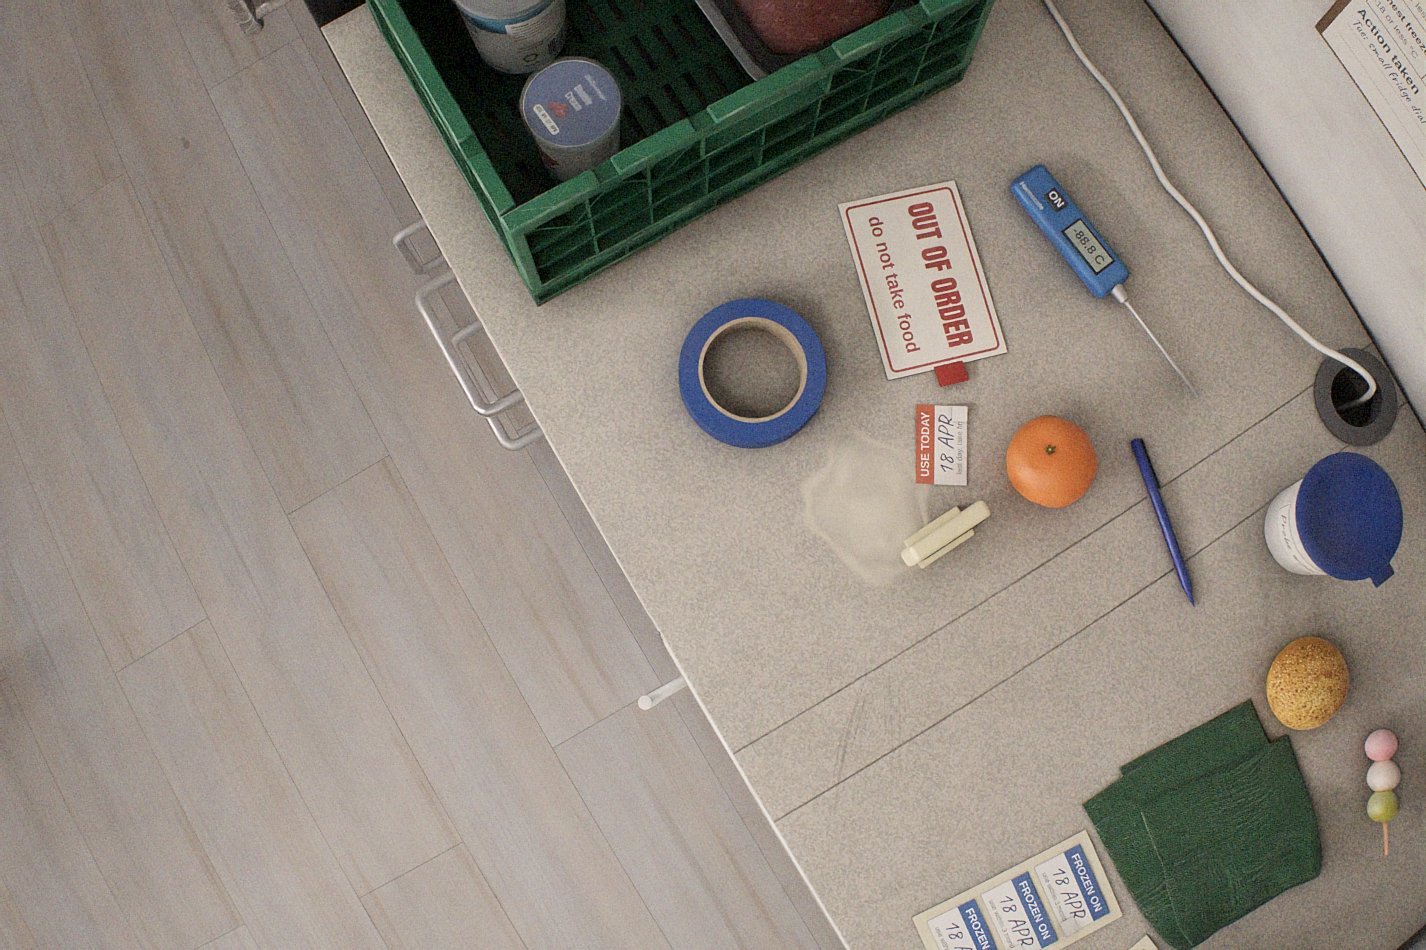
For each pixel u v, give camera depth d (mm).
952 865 928
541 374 988
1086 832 931
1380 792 920
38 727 1803
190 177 1960
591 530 1872
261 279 1931
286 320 1920
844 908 921
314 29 2008
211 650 1831
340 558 1859
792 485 976
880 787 938
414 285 1932
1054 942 916
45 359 1905
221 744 1807
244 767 1802
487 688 1830
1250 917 921
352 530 1866
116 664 1824
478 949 1763
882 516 972
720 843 1797
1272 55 937
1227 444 987
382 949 1760
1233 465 984
